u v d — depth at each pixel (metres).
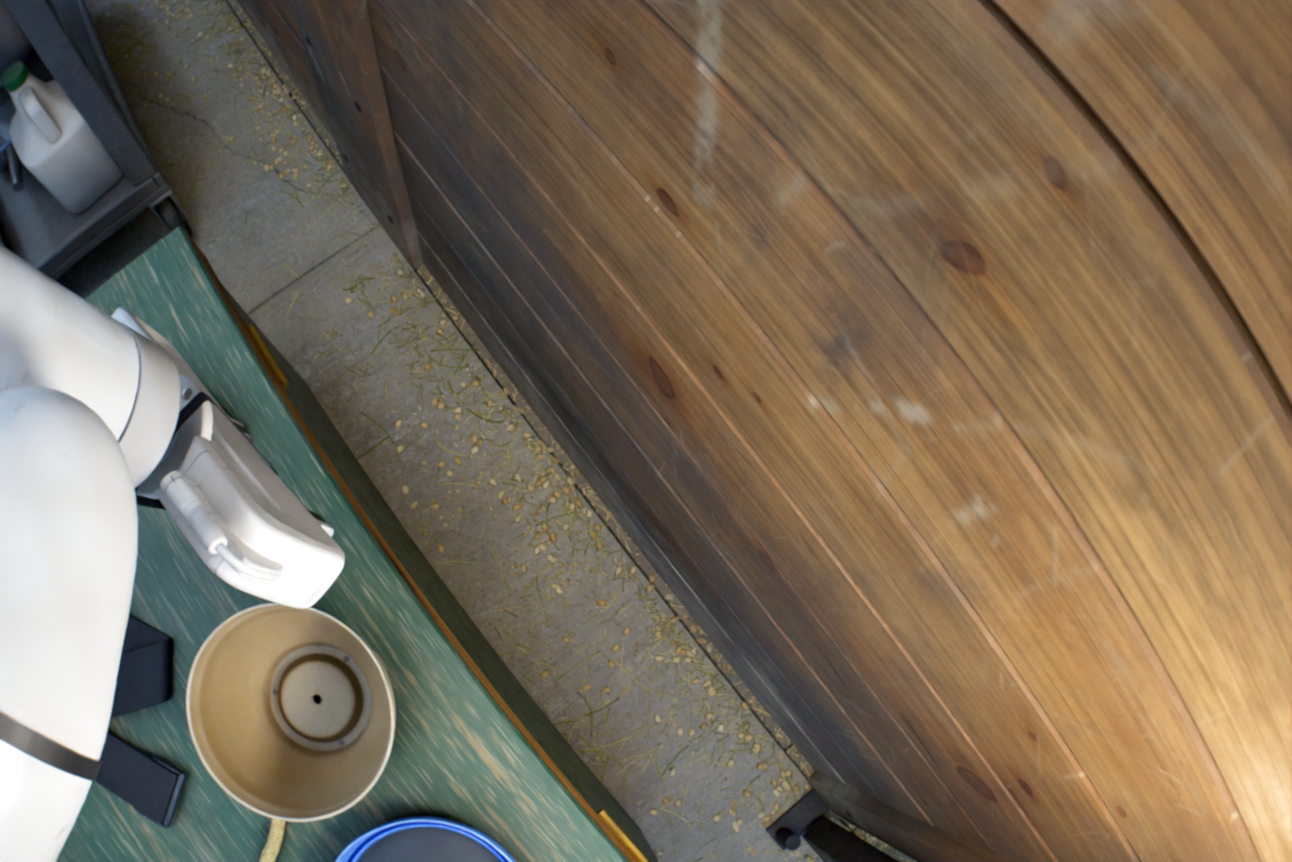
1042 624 0.374
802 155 0.312
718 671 1.192
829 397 0.427
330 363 1.194
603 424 0.898
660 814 1.128
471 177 0.731
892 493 0.433
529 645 1.154
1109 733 0.370
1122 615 0.309
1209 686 0.274
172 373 0.296
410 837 0.573
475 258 0.918
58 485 0.167
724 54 0.308
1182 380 0.213
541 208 0.618
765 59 0.289
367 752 0.555
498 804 0.595
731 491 0.668
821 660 0.761
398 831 0.573
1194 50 0.144
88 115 0.782
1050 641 0.376
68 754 0.147
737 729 1.177
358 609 0.610
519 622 1.159
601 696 1.154
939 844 0.760
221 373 0.631
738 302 0.452
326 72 0.887
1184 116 0.159
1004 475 0.332
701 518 0.804
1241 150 0.150
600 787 1.013
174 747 0.554
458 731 0.603
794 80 0.284
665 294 0.525
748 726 1.178
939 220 0.270
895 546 0.469
